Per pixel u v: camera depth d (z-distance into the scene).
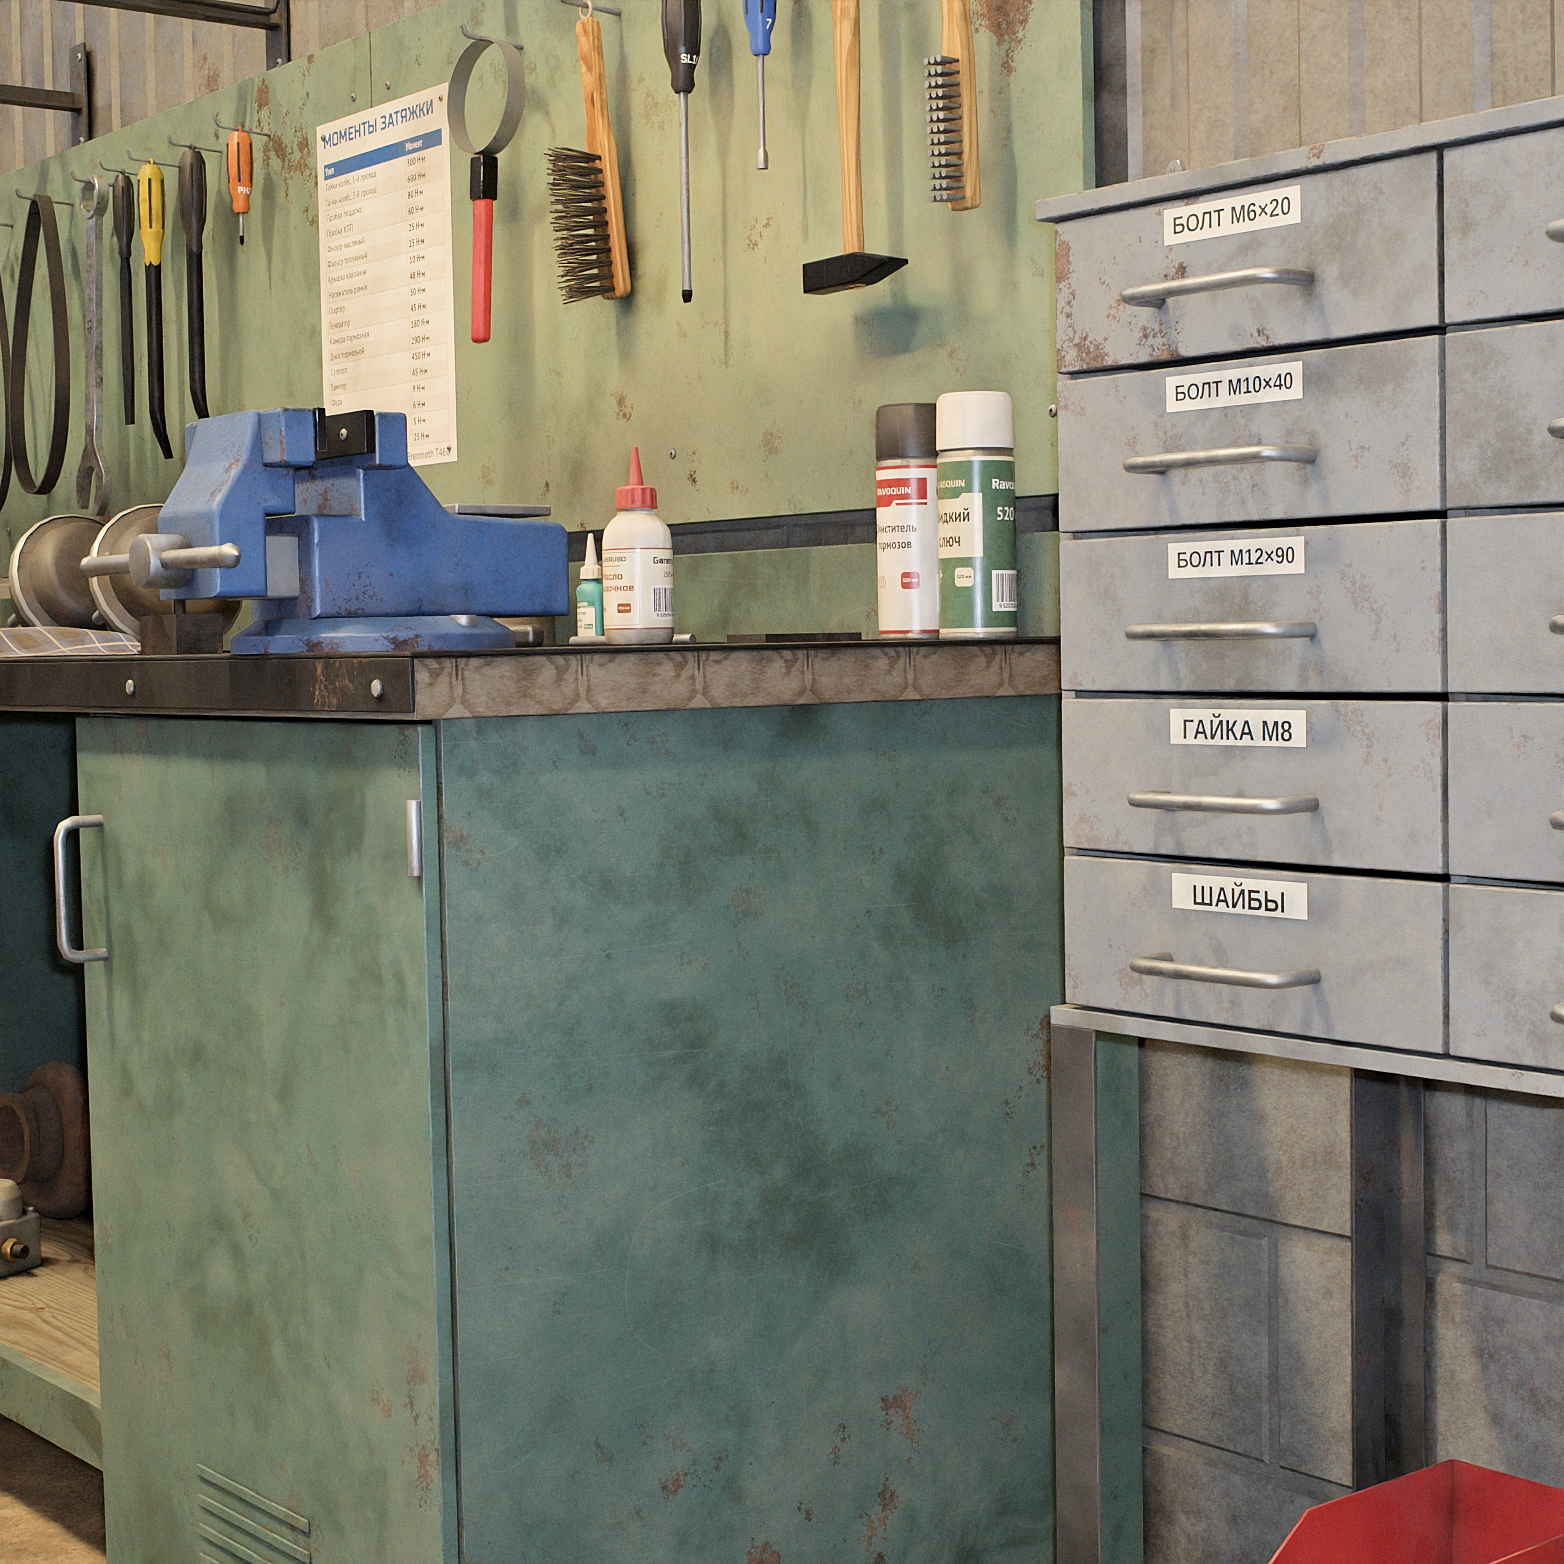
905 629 2.194
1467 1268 1.936
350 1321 1.827
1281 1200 2.070
